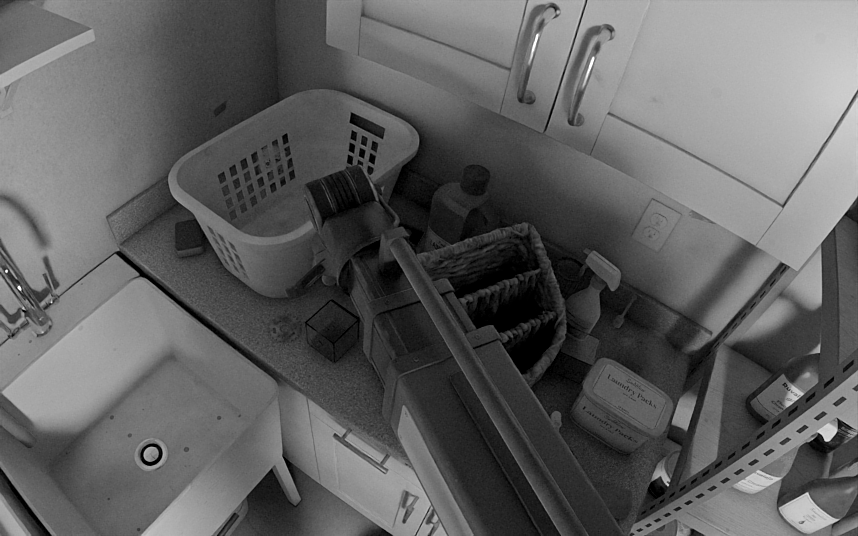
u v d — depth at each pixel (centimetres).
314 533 160.2
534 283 101.6
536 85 65.5
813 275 87.3
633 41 54.5
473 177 102.5
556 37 59.6
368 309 43.2
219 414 127.0
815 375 82.0
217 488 97.2
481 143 116.2
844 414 51.7
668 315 113.0
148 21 93.5
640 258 110.7
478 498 33.0
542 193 115.4
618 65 57.5
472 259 97.9
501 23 63.2
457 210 107.9
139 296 116.8
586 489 34.0
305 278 66.6
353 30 75.9
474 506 32.6
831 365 54.4
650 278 112.3
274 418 105.2
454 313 43.9
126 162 108.5
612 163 66.4
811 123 48.1
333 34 78.5
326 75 128.9
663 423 90.1
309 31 122.2
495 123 110.7
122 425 120.3
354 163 132.6
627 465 96.4
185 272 114.1
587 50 58.5
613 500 86.0
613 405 91.8
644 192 100.3
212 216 92.2
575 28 57.5
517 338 97.0
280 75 138.2
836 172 48.6
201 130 124.7
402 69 75.9
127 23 89.4
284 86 140.2
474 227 114.0
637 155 63.5
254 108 137.7
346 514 166.0
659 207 99.6
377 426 96.5
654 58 55.0
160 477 113.7
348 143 130.4
